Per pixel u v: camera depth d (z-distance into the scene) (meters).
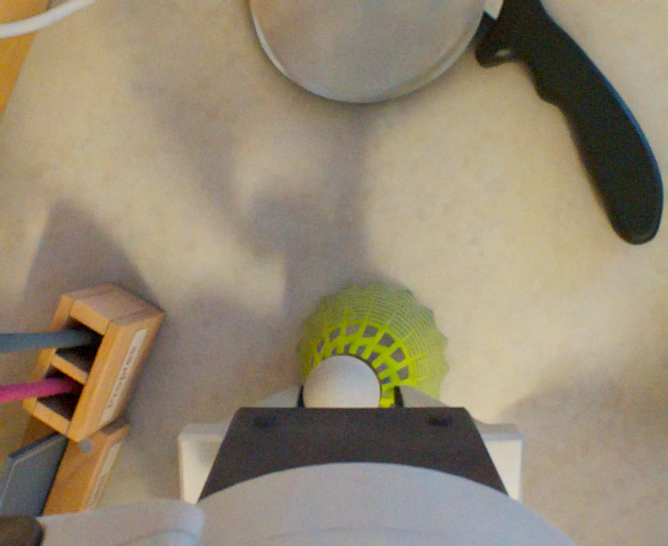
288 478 0.108
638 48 0.312
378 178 0.340
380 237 0.341
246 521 0.097
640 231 0.301
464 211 0.333
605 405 0.327
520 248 0.330
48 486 0.358
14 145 0.375
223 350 0.360
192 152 0.356
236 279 0.356
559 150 0.323
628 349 0.323
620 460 0.327
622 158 0.302
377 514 0.094
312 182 0.346
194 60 0.353
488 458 0.171
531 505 0.337
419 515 0.095
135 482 0.375
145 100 0.359
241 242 0.354
